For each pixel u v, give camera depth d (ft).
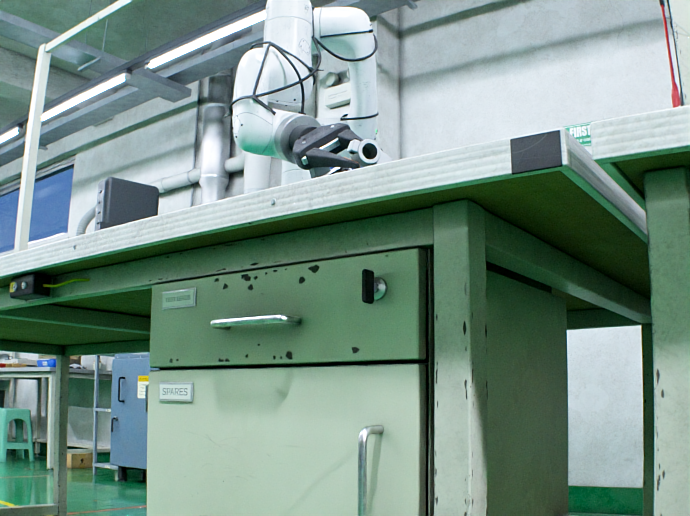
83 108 18.942
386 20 14.653
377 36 14.304
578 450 11.926
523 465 2.942
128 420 15.507
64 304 4.802
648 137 1.753
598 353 11.917
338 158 3.123
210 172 16.928
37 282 3.509
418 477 2.258
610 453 11.597
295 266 2.639
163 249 3.039
